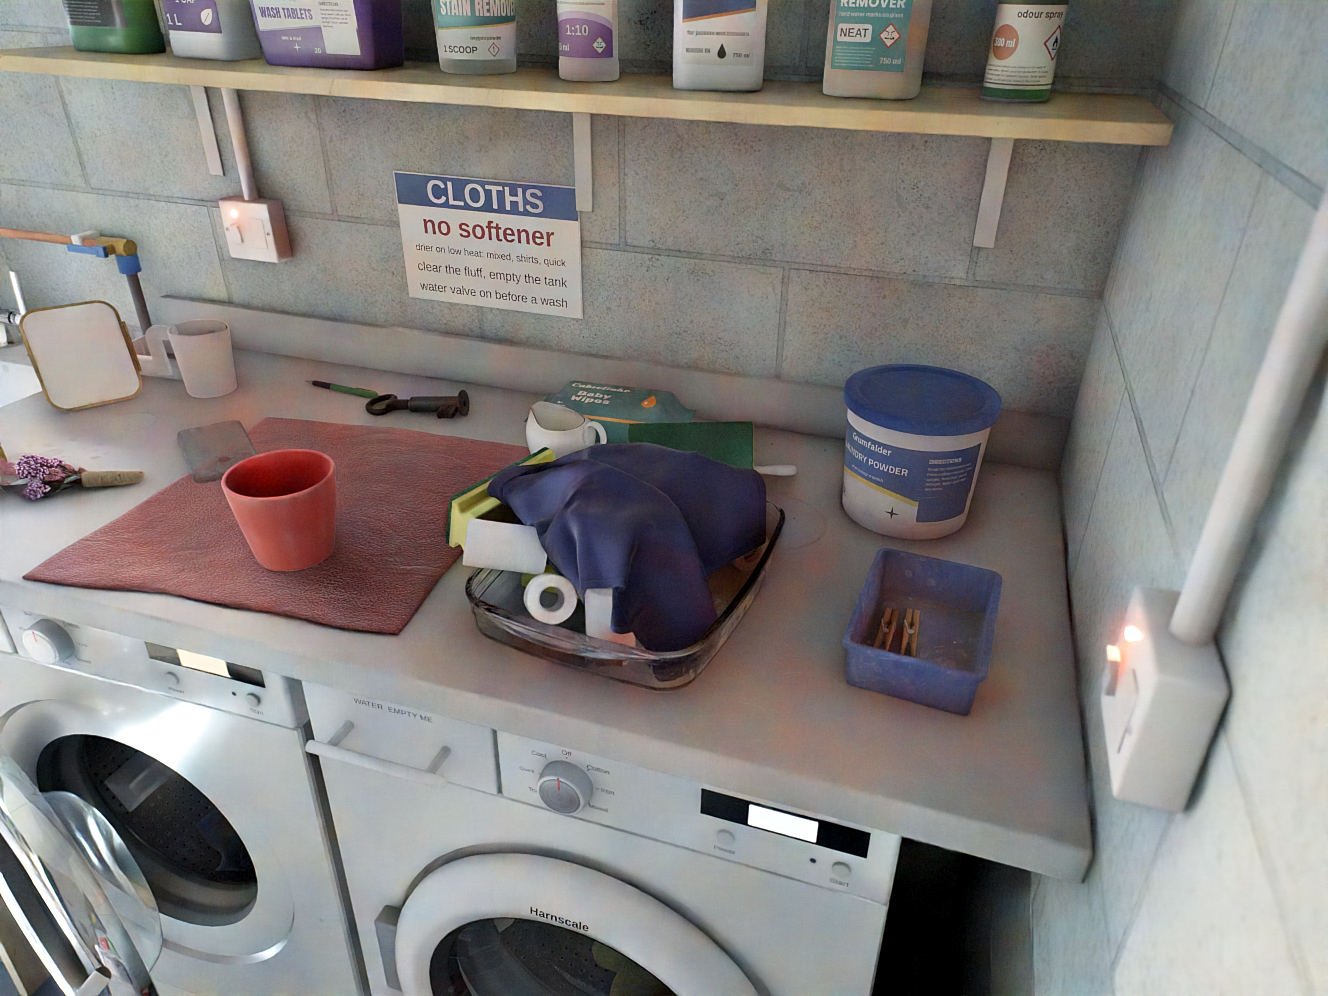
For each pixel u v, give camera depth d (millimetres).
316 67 1080
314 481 981
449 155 1251
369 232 1346
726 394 1266
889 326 1170
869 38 893
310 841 1084
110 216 1482
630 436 1109
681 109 892
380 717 913
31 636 1020
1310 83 500
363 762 883
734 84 946
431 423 1266
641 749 755
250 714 998
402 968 1036
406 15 1182
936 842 700
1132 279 910
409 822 985
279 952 1230
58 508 1051
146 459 1158
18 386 1552
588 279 1271
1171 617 499
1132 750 481
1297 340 400
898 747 744
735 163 1137
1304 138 493
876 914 826
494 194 1252
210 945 1299
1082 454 1023
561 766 850
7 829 981
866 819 712
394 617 876
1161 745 474
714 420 1292
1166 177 835
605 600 786
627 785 846
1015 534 1036
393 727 913
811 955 880
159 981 1387
